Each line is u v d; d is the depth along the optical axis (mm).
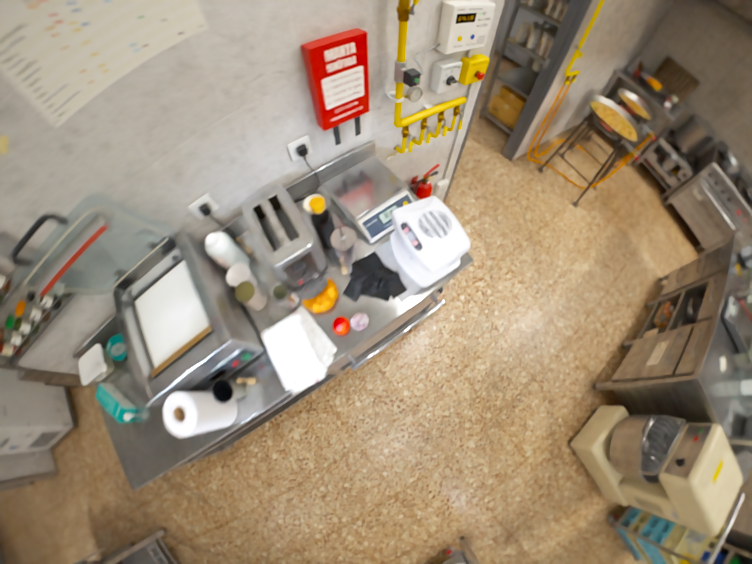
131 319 674
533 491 1389
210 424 649
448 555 1265
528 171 2239
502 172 2221
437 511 1380
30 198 341
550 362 1680
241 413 801
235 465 1463
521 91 1862
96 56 269
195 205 773
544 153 2337
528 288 1859
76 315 679
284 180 969
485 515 1354
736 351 777
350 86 724
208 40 411
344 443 1535
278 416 1584
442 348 1728
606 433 1233
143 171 561
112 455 1397
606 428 1255
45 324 514
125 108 402
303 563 1243
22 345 485
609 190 2215
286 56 568
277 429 1556
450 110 1180
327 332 893
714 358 779
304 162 957
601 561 1115
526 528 1298
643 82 1619
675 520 676
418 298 931
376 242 1000
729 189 1334
